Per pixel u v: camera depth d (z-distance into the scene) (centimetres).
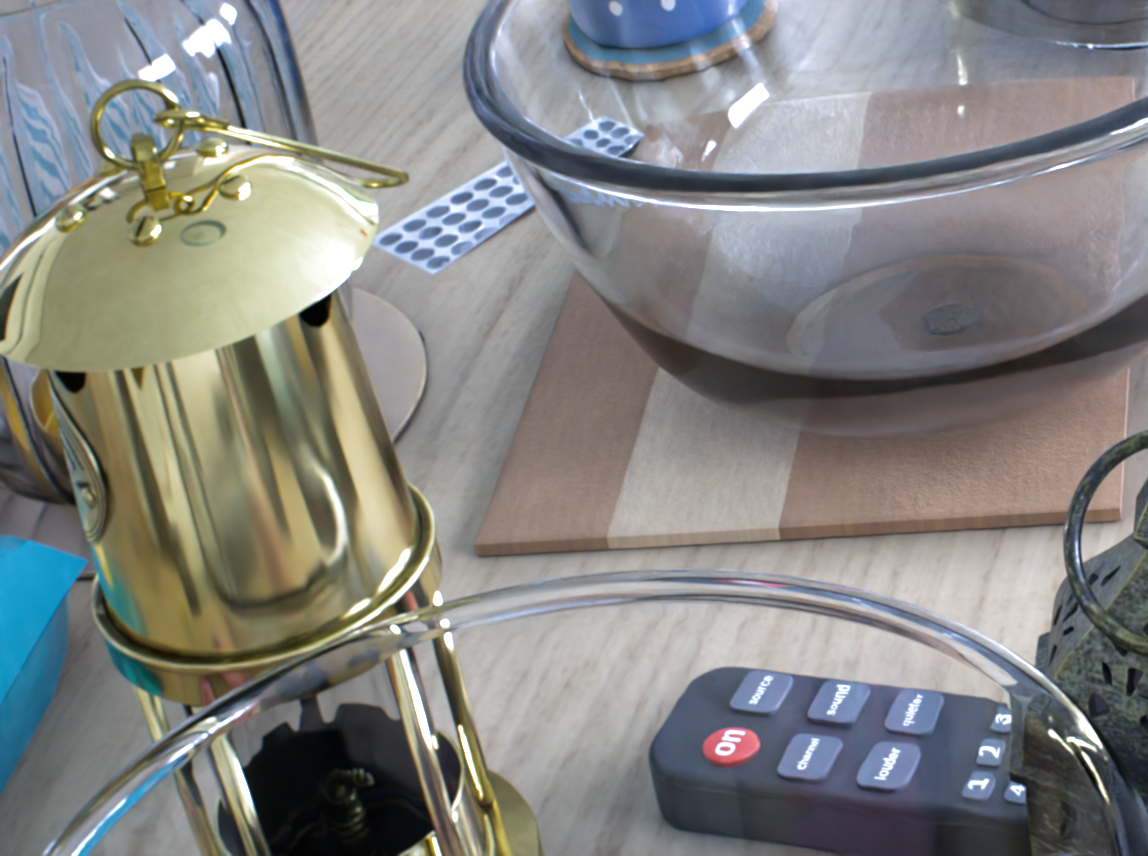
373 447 59.4
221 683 58.6
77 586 82.9
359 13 115.7
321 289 55.6
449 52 111.3
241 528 57.3
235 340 54.4
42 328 54.8
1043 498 80.4
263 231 55.7
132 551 57.8
